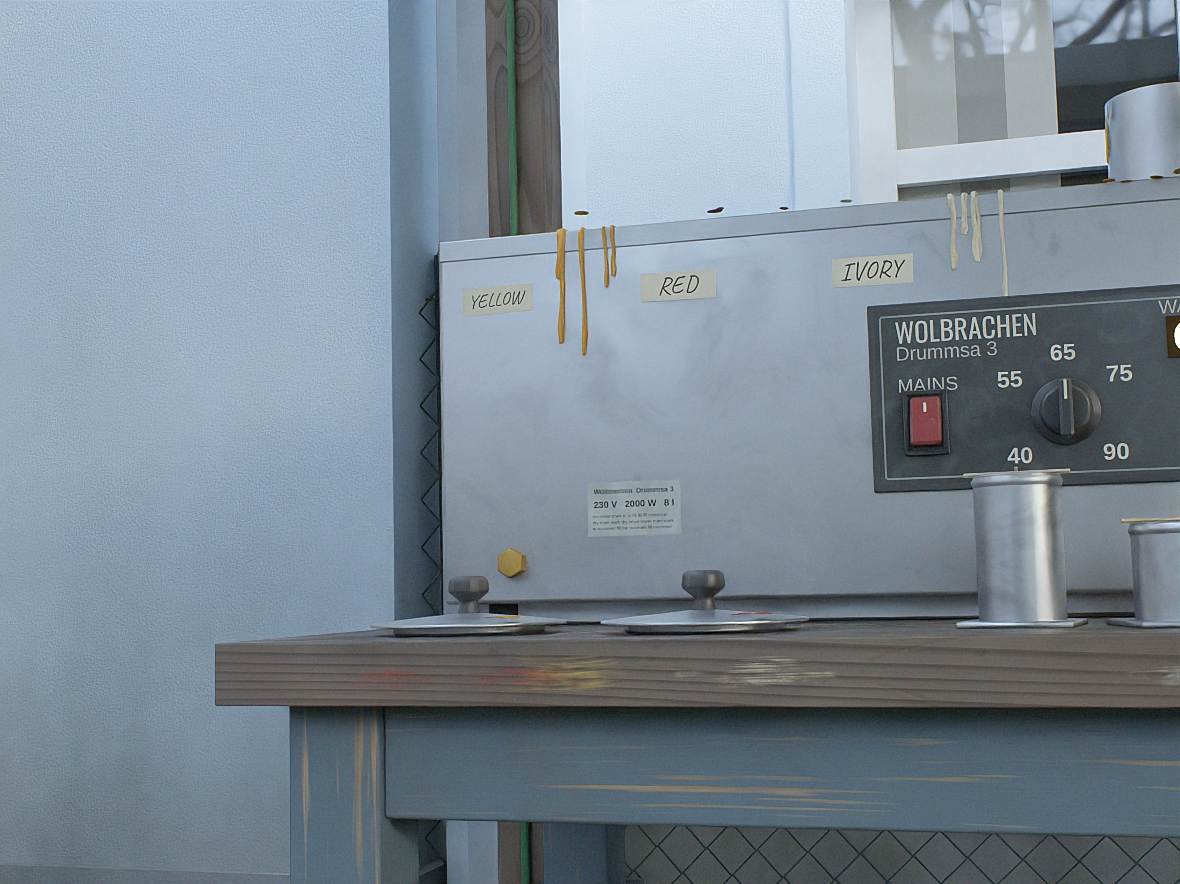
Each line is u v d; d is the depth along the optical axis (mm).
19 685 1937
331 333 1852
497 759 973
